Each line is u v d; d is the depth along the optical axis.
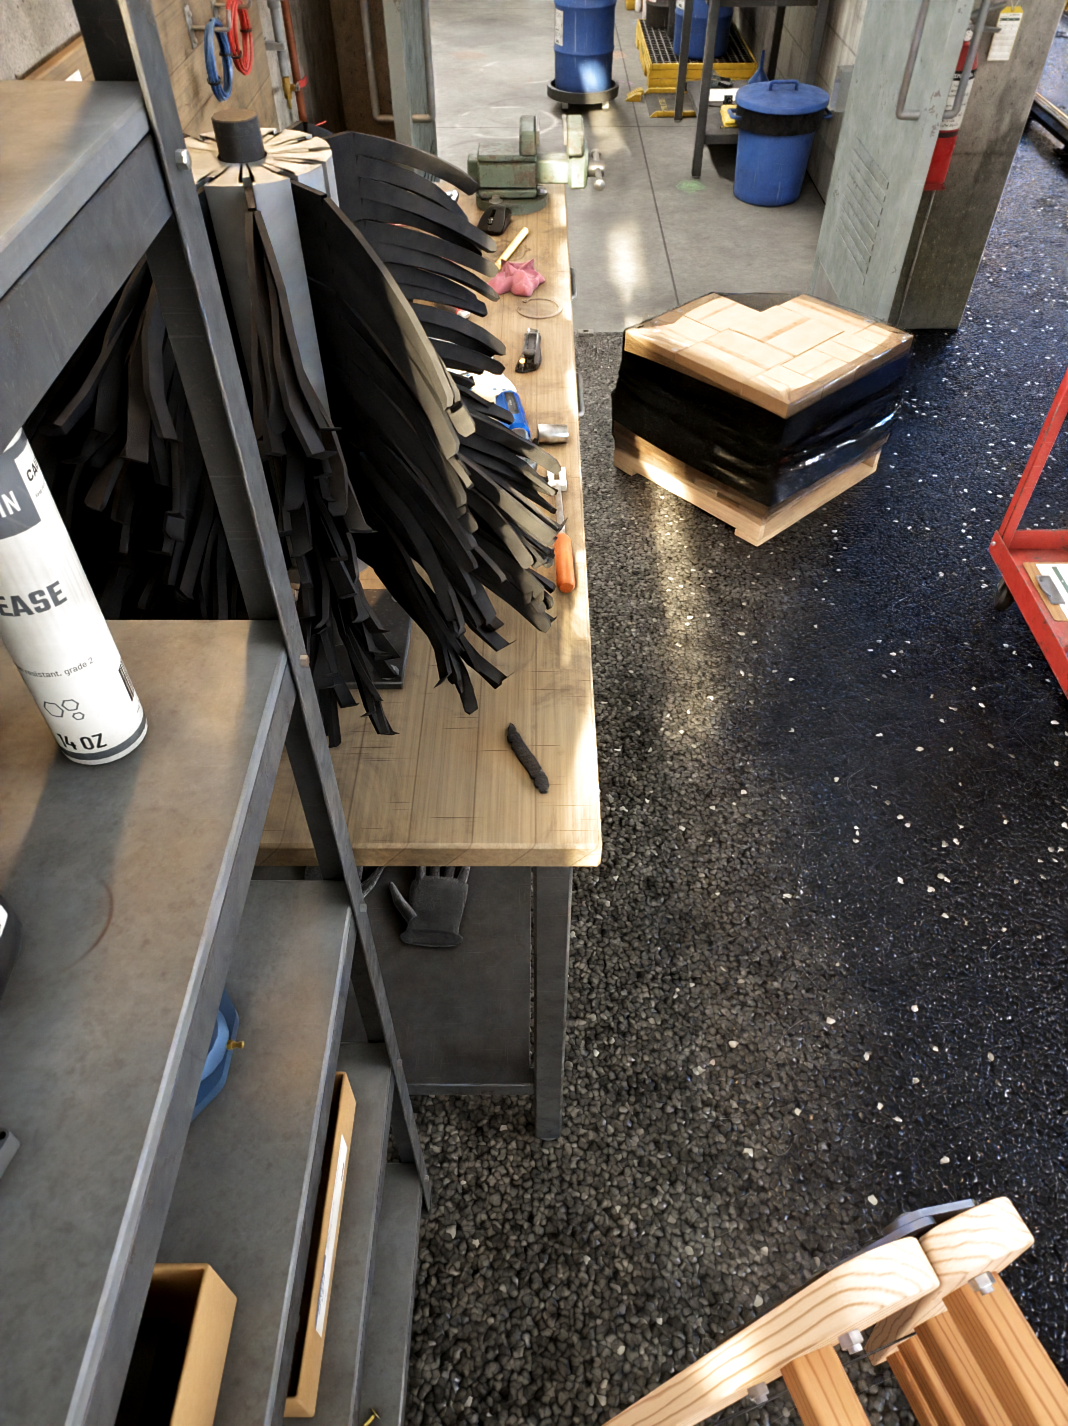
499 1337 1.478
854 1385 1.437
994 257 4.296
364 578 1.321
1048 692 2.427
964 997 1.859
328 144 0.881
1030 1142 1.674
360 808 1.046
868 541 2.865
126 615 0.992
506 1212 1.598
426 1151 1.666
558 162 2.217
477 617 0.965
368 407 0.890
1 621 0.531
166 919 0.538
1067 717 2.367
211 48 1.704
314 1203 0.793
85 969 0.517
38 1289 0.414
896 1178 1.634
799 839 2.117
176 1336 0.666
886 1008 1.844
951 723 2.355
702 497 2.919
